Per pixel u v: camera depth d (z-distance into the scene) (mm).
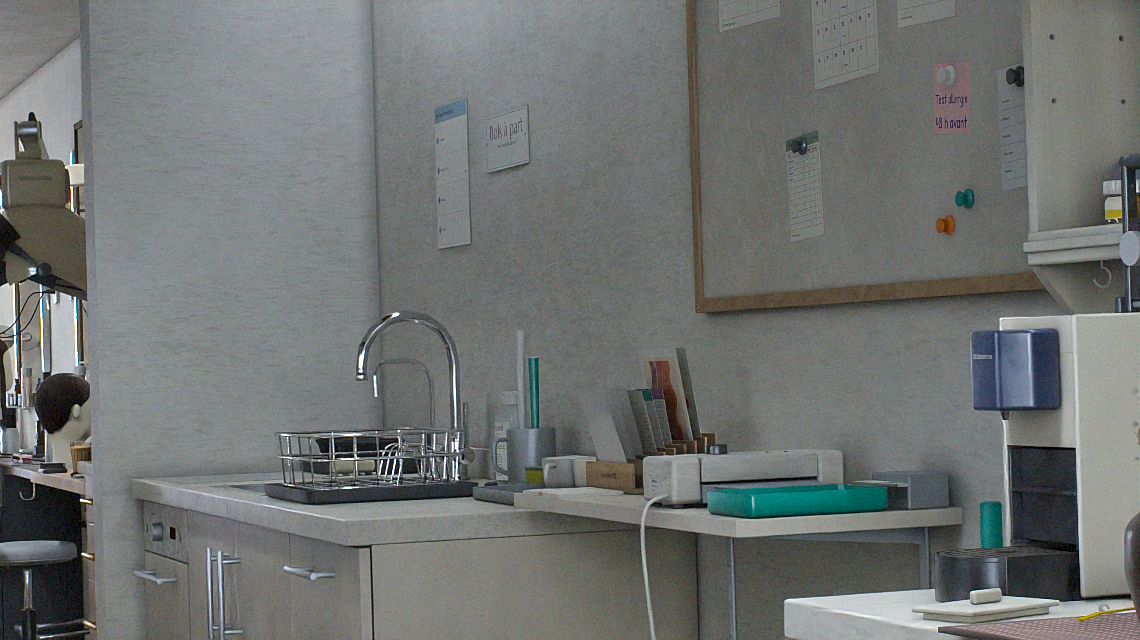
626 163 4100
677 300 3912
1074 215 2637
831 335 3409
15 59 9698
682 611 3851
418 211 5200
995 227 2967
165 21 5331
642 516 3204
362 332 5476
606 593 3805
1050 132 2629
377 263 5493
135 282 5294
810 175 3430
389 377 5431
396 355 5377
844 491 3025
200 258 5347
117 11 5293
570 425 4377
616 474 3630
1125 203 2311
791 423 3534
